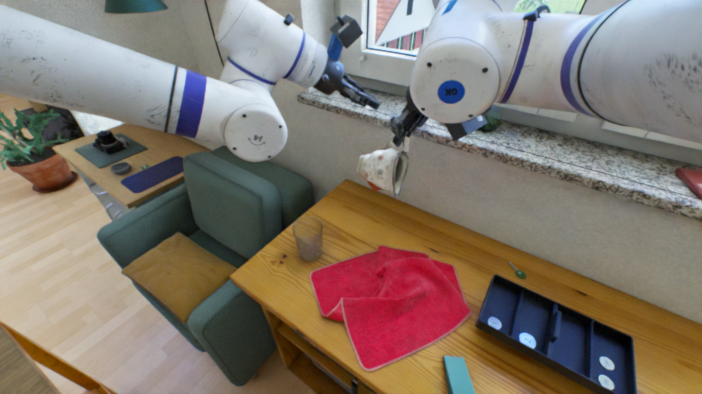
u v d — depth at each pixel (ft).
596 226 2.001
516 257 2.373
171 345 4.145
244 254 3.369
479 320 1.742
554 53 0.949
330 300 2.057
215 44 3.278
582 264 2.206
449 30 1.015
